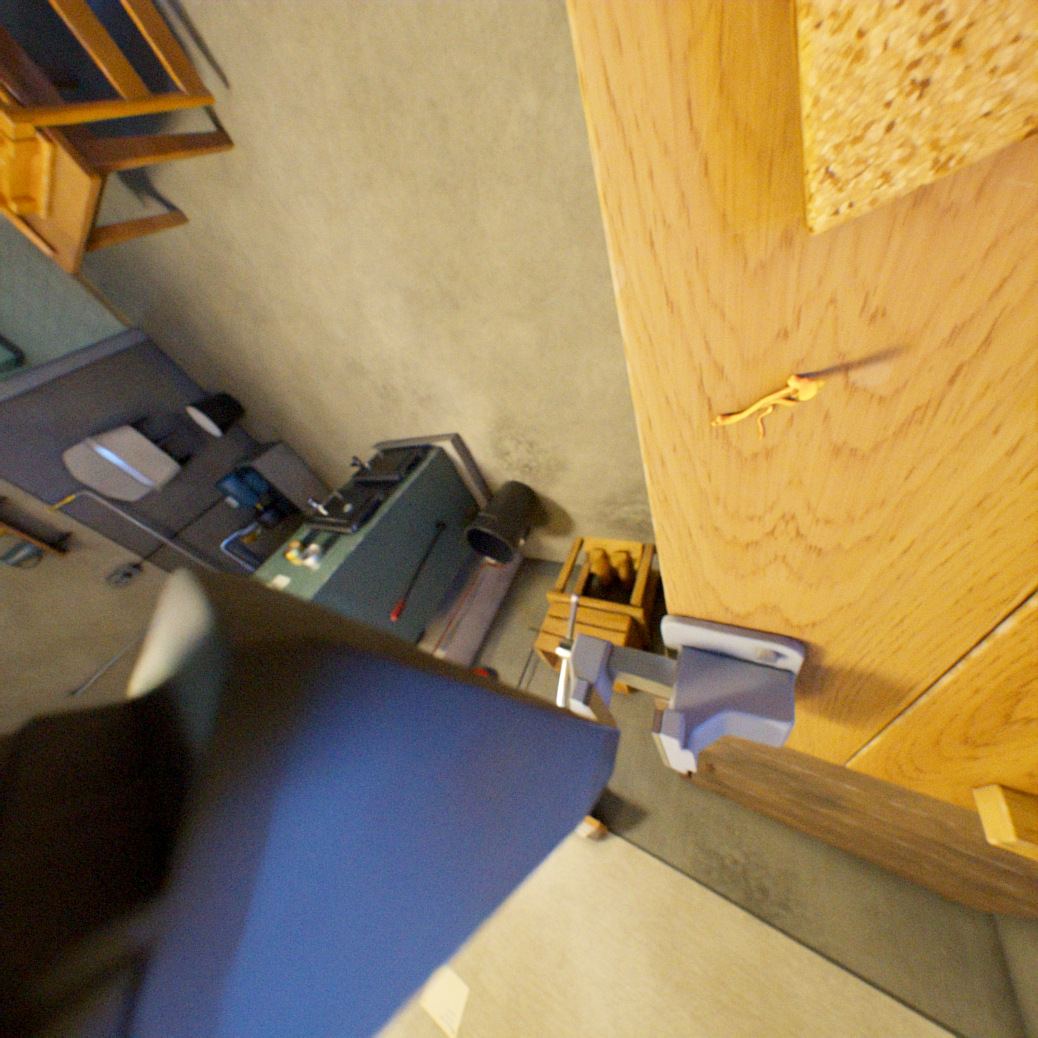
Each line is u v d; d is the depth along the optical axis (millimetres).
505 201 886
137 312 2089
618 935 1030
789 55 108
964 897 791
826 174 105
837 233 131
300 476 2663
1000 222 114
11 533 1873
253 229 1282
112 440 1934
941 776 397
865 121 96
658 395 207
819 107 97
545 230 895
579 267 924
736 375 181
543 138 769
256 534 2560
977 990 776
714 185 135
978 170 109
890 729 371
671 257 157
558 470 1541
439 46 733
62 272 2117
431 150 873
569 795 60
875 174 101
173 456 2391
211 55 925
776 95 115
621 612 1447
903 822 605
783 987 869
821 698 383
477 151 836
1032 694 254
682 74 119
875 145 98
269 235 1271
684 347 182
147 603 2323
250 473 2504
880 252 130
